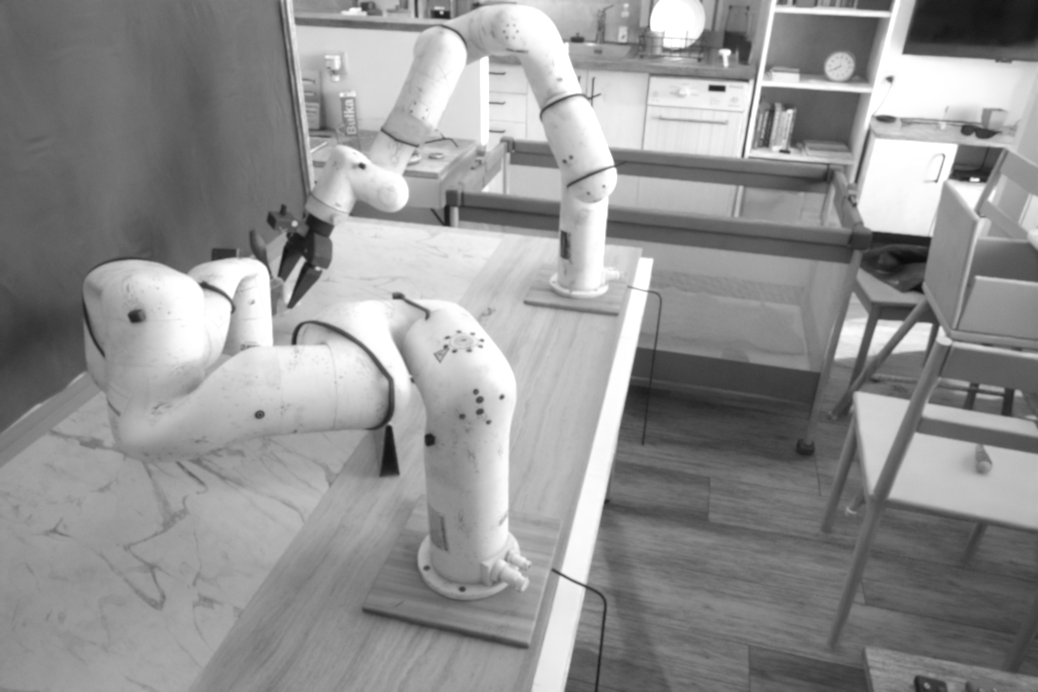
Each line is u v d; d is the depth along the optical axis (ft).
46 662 2.588
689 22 11.913
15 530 3.128
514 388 2.483
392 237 5.994
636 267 5.579
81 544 3.066
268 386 2.148
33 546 3.052
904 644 5.756
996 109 11.762
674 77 11.266
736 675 5.495
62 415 3.841
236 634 2.705
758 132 12.358
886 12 10.895
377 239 5.953
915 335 10.040
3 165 3.533
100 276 2.277
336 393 2.230
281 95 5.783
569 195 4.821
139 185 4.415
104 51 4.025
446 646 2.677
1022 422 5.813
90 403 3.932
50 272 3.885
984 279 5.934
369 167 4.293
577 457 3.619
